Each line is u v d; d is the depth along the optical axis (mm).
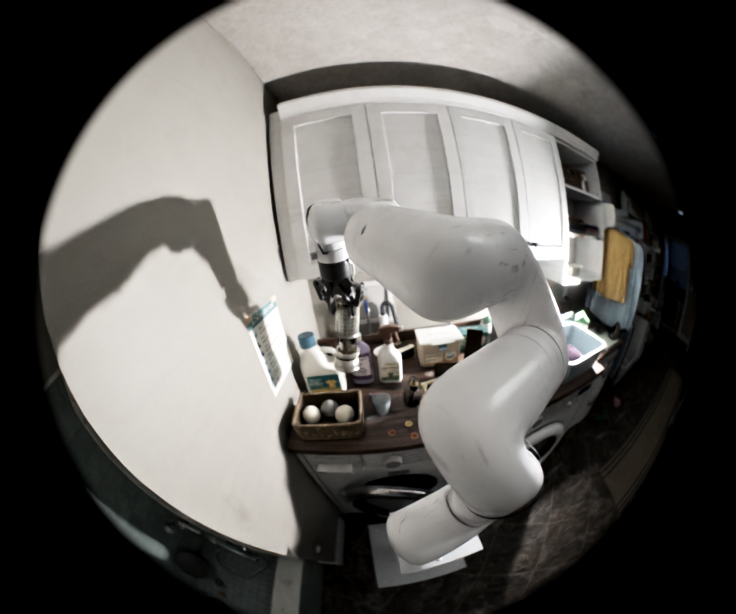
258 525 275
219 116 308
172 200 246
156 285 229
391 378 848
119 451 75
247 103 416
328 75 534
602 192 819
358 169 686
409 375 888
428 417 111
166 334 245
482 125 587
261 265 639
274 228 752
